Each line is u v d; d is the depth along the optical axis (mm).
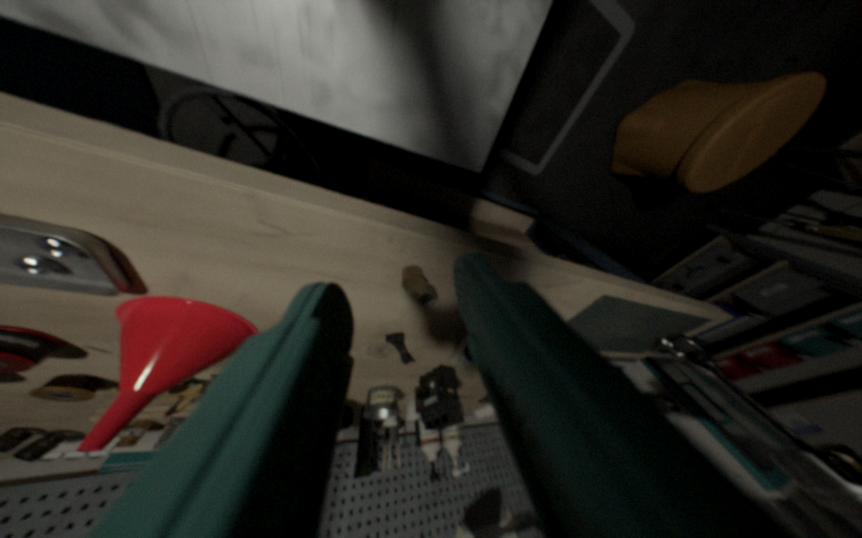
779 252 1207
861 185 1180
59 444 371
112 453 358
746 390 1456
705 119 688
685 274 1571
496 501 657
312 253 179
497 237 876
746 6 719
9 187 118
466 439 739
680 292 1581
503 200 923
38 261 142
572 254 1296
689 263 1562
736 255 1366
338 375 60
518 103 813
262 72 171
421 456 653
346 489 541
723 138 657
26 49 415
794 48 826
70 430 362
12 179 115
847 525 1094
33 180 117
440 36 171
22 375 236
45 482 402
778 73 881
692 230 1522
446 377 388
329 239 172
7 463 415
